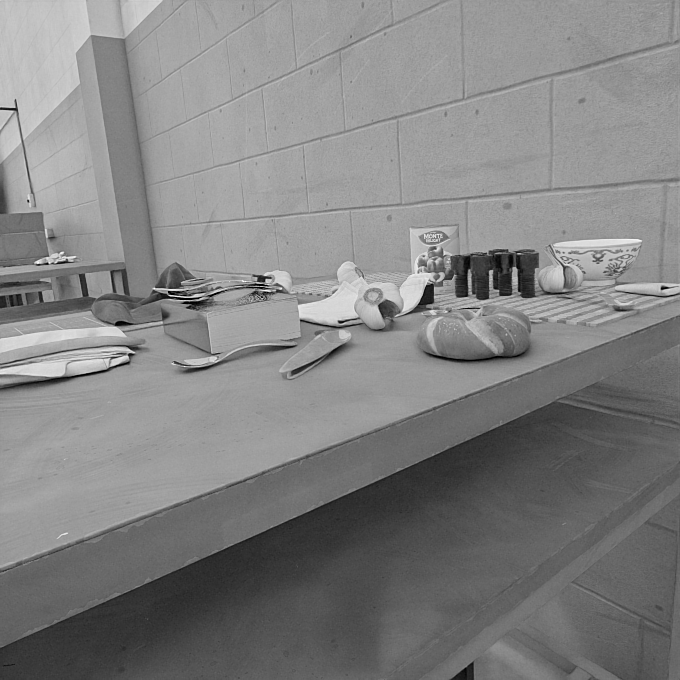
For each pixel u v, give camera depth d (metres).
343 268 0.896
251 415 0.385
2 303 6.895
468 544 0.555
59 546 0.239
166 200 2.528
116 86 2.578
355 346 0.565
